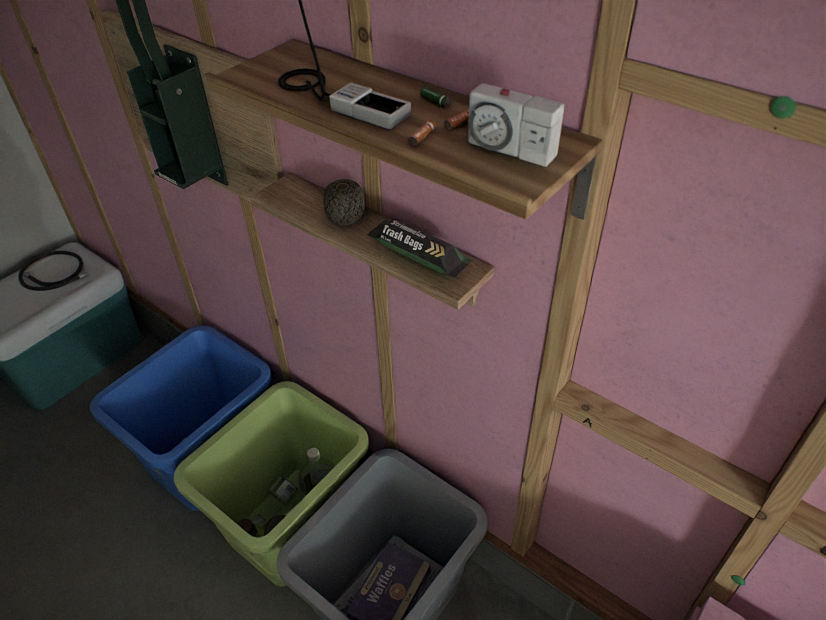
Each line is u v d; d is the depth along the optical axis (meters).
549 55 0.863
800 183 0.802
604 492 1.404
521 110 0.802
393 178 1.189
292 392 1.895
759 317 0.940
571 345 1.178
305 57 1.083
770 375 0.982
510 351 1.257
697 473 1.121
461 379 1.415
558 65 0.863
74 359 2.310
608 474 1.360
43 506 2.045
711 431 1.117
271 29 1.170
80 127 1.922
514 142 0.834
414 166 0.850
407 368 1.530
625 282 1.054
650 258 0.999
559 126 0.814
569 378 1.271
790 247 0.855
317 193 1.315
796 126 0.722
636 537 1.422
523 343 1.220
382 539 1.903
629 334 1.111
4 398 2.356
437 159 0.850
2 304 2.193
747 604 1.234
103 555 1.926
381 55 1.044
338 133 0.908
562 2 0.812
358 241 1.202
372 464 1.704
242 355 1.987
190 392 2.143
